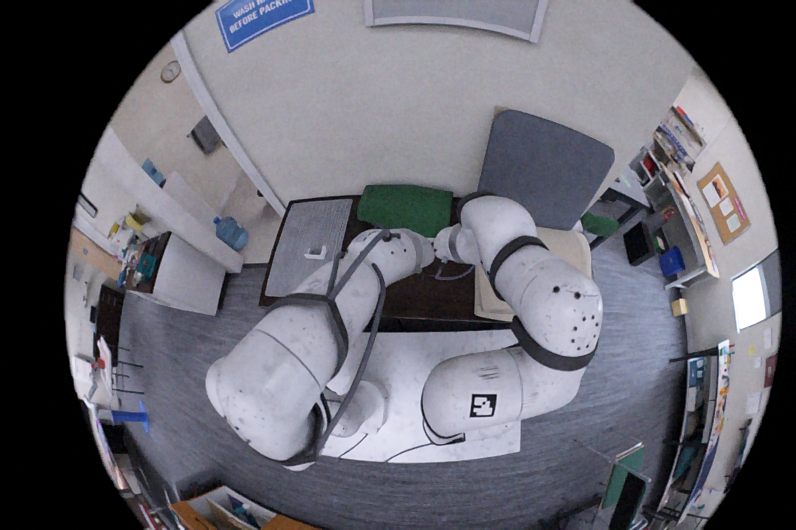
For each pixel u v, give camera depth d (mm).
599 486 1044
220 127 335
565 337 154
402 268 294
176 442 979
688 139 763
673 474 660
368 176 671
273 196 705
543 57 231
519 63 267
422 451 560
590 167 450
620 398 1275
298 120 422
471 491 1124
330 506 1050
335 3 122
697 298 1257
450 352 644
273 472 1092
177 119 593
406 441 568
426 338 654
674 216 1553
